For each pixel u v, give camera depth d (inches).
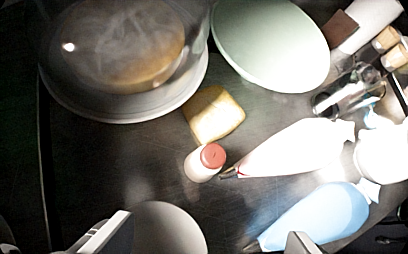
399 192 18.72
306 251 2.88
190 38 14.10
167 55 11.55
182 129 15.93
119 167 14.01
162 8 12.72
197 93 16.12
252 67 14.40
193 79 13.01
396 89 25.40
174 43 11.94
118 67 10.60
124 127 15.02
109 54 10.70
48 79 10.98
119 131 14.84
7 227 10.47
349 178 17.79
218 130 15.22
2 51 14.75
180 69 13.06
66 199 12.57
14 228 11.13
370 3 18.06
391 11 16.87
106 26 11.21
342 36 20.95
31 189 12.23
